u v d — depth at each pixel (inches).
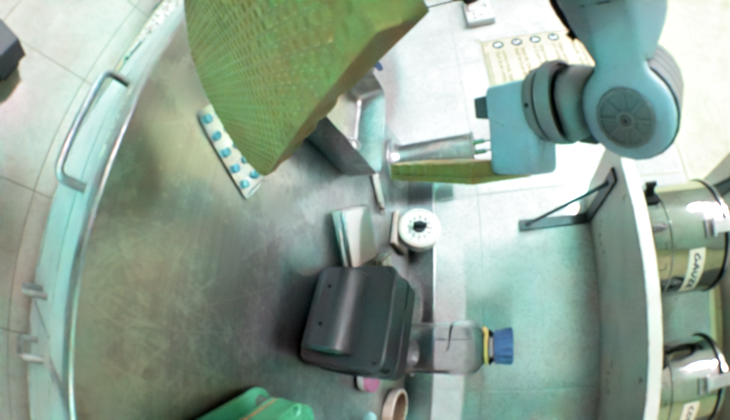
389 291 11.70
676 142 16.74
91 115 17.21
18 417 12.58
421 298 22.31
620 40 4.18
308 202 13.65
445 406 20.38
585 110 6.12
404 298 12.51
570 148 21.88
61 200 12.80
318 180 14.56
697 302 13.17
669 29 18.59
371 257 17.16
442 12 33.76
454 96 28.85
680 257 10.06
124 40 29.81
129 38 30.51
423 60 32.34
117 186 6.02
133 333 5.91
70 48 22.40
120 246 5.99
